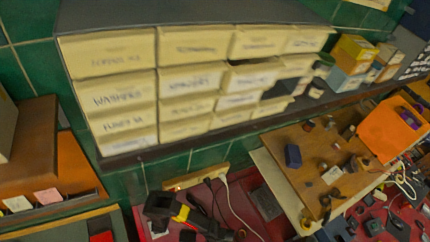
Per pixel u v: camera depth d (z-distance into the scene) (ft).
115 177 2.519
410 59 2.496
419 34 2.274
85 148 1.899
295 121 3.559
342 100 2.189
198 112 1.307
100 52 0.760
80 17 0.739
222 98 1.300
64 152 1.740
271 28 0.984
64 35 0.731
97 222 2.965
